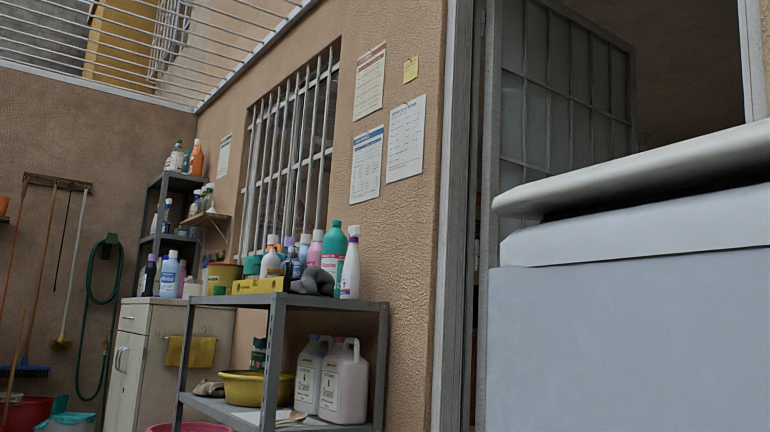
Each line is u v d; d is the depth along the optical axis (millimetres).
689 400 366
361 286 2114
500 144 1963
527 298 508
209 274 2403
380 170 2125
